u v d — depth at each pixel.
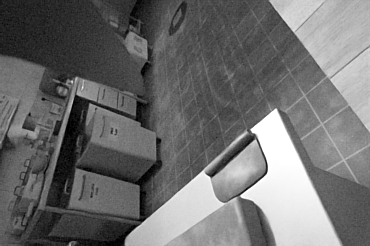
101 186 2.282
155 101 3.161
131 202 2.353
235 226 0.318
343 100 1.174
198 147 2.053
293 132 0.350
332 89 1.238
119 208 2.249
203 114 2.146
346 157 1.085
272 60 1.654
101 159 2.282
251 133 0.388
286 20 0.298
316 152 1.205
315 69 1.356
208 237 0.352
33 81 3.413
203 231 0.364
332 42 0.237
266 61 1.700
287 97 1.456
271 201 0.329
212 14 2.605
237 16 2.187
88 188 2.201
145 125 3.187
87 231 2.357
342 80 0.217
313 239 0.270
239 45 2.024
